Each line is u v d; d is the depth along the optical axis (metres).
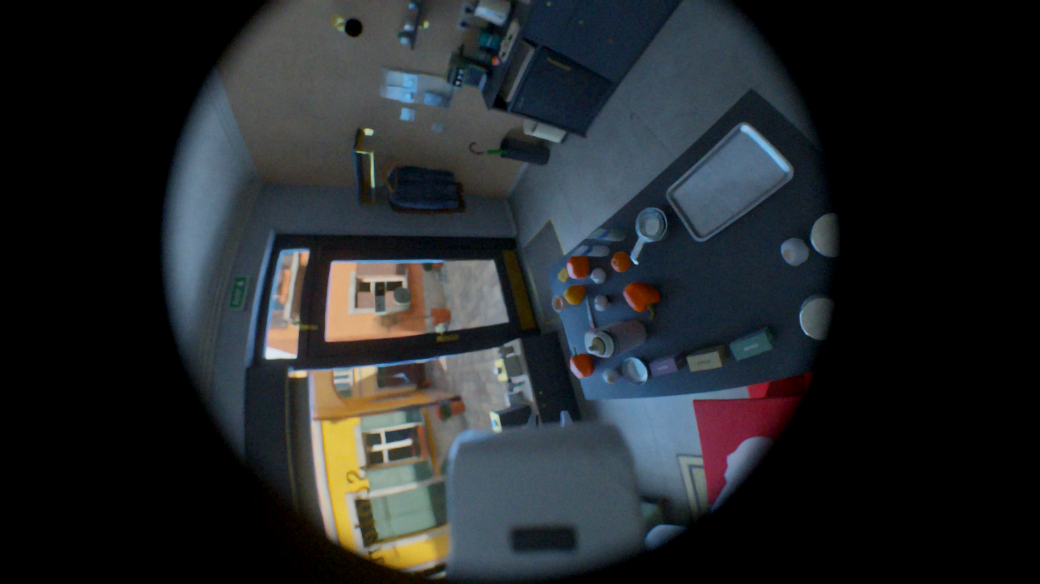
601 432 0.065
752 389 0.728
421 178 2.199
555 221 2.179
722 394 0.857
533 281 2.505
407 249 2.283
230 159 1.335
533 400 1.663
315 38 1.043
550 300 2.230
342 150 1.846
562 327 2.063
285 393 1.188
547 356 1.931
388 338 1.795
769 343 0.281
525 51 1.221
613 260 0.639
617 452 0.057
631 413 1.337
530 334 2.306
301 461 1.052
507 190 2.909
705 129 0.972
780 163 0.293
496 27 1.281
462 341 2.029
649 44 1.176
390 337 1.811
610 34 1.072
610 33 1.067
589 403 1.697
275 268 1.653
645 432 1.216
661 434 1.115
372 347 1.706
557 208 2.150
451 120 1.901
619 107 1.470
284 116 1.392
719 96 0.874
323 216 1.948
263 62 1.014
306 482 0.990
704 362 0.388
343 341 1.639
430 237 2.444
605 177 1.633
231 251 1.391
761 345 0.294
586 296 0.788
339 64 1.244
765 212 0.331
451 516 0.054
